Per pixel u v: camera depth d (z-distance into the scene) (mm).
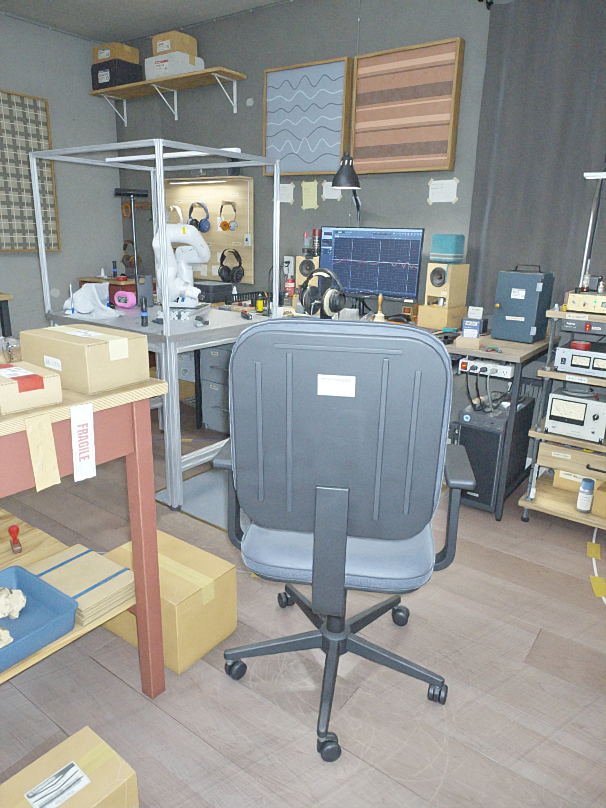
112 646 1706
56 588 1386
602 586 2062
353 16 3049
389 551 1362
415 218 3089
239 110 3619
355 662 1668
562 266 2688
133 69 3966
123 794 1147
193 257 2720
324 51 3190
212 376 3412
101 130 4235
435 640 1767
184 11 3484
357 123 3105
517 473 2756
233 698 1529
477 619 1869
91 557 1546
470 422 2517
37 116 3792
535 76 2578
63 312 2813
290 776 1315
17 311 3990
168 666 1624
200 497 2663
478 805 1260
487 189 2805
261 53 3434
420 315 2914
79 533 2324
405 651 1717
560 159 2587
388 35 2961
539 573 2134
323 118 3212
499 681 1612
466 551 2269
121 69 3897
